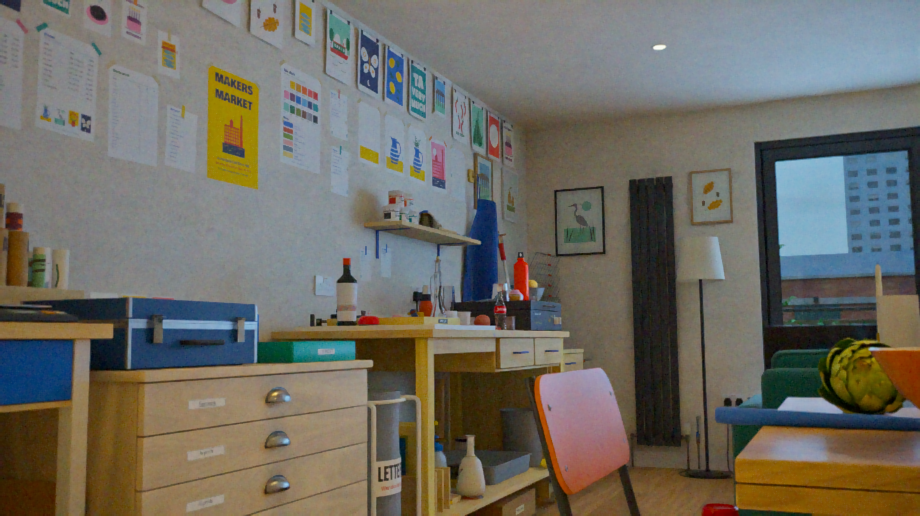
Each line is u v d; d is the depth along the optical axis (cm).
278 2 350.6
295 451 228.6
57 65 250.0
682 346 573.4
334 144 387.8
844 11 407.8
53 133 247.6
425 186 472.5
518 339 393.6
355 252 400.1
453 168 508.6
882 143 538.9
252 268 329.0
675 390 565.0
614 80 513.1
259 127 337.3
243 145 327.5
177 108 295.2
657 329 573.1
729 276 565.0
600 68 490.1
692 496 466.0
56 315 174.4
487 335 353.9
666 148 589.0
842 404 114.8
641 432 571.6
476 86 522.5
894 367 84.4
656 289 575.7
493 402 481.9
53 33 249.2
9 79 235.1
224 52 319.9
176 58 296.0
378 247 419.3
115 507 180.6
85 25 260.2
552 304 449.6
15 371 160.2
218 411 201.2
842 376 111.7
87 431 185.6
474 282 523.1
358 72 408.1
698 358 568.6
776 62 482.5
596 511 428.1
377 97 424.2
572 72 496.9
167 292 286.6
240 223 323.6
